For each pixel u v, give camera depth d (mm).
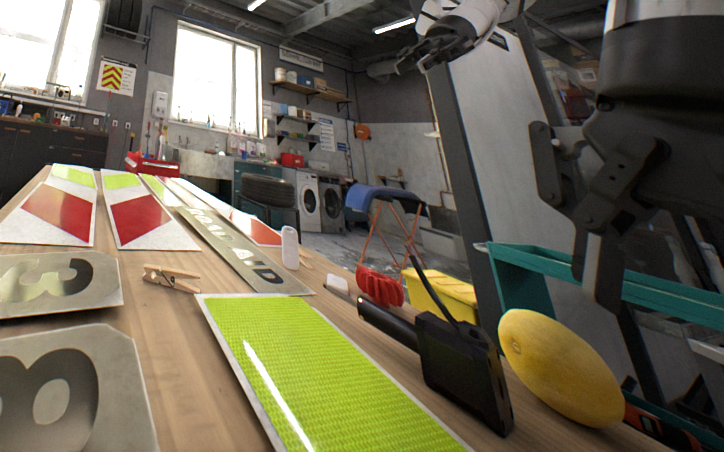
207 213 647
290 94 6066
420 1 1823
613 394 206
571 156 208
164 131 4715
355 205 3299
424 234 4763
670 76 164
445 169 4974
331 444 162
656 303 721
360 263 3393
